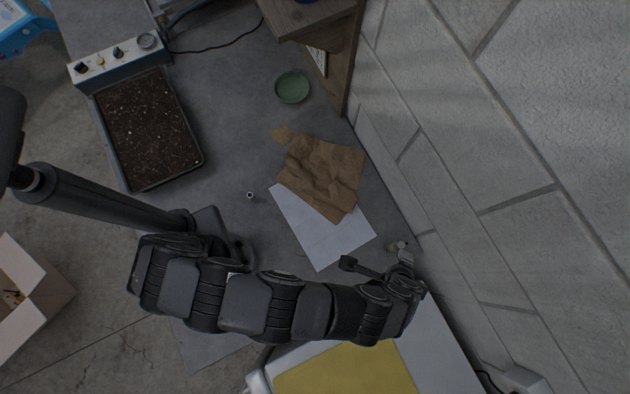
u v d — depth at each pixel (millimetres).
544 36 310
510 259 531
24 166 334
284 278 276
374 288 339
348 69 756
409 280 424
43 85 1974
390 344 844
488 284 643
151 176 894
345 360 834
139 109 941
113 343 1631
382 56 619
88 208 416
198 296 264
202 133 974
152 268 288
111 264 1723
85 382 1589
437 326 857
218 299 263
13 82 1978
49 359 1613
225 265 272
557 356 535
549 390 595
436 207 703
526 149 395
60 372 1599
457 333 959
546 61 320
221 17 1073
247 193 874
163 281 279
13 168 254
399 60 569
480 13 366
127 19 1064
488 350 796
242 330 261
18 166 325
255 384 826
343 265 506
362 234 903
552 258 438
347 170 937
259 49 1044
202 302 262
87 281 1702
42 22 1603
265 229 906
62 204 377
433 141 588
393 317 333
